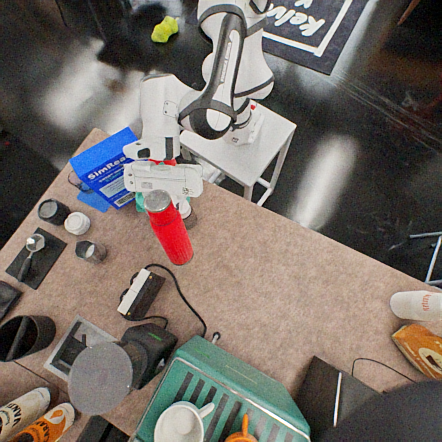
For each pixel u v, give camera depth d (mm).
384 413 91
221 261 1060
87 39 2637
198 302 1017
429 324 972
